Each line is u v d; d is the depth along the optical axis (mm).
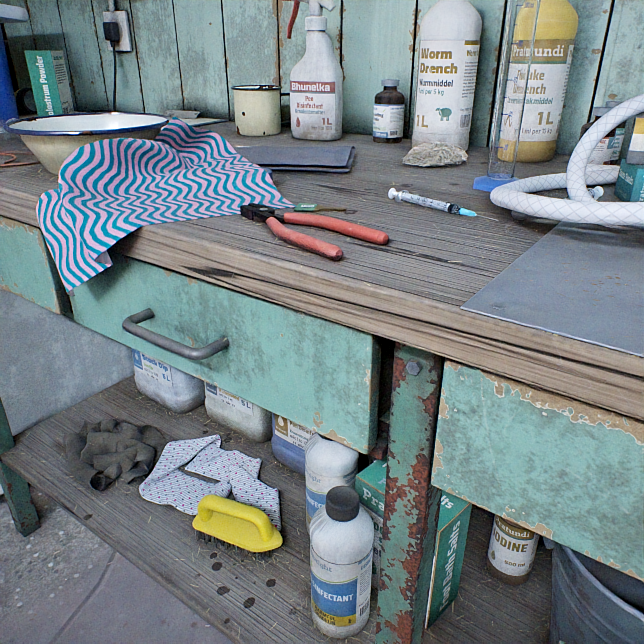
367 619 816
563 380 325
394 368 437
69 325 1355
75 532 1281
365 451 465
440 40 782
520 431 369
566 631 689
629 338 312
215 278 479
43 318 1295
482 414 382
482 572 902
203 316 530
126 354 1521
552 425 353
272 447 1131
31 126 739
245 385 530
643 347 303
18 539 1263
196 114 1218
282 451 1104
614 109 556
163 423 1258
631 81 767
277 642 796
